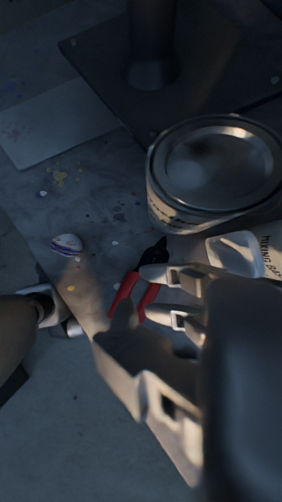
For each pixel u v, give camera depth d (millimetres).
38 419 1043
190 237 229
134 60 218
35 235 242
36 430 1038
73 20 275
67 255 210
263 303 57
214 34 242
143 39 192
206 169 113
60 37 273
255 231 192
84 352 1068
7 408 1060
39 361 1078
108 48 250
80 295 230
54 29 275
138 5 166
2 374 197
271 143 109
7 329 214
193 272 112
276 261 150
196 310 133
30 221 245
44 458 1020
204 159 114
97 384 1044
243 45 238
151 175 118
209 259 215
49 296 347
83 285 231
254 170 112
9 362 208
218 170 113
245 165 113
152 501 965
